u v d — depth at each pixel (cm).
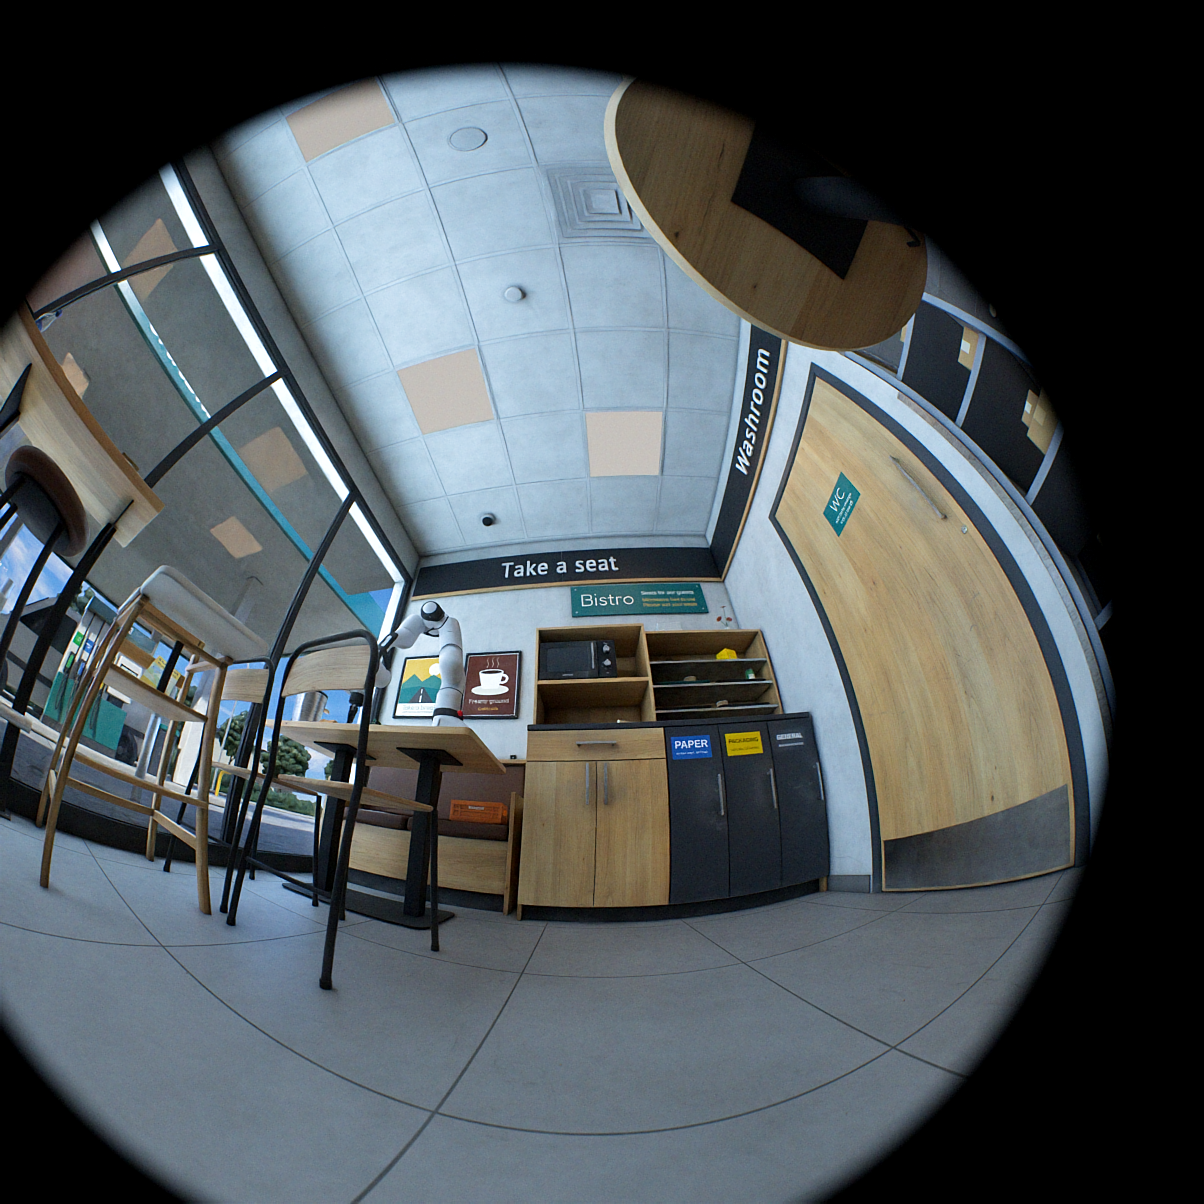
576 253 92.7
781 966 47.2
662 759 149.4
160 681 64.6
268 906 84.1
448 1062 29.6
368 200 52.0
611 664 198.3
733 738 144.6
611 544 292.2
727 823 128.4
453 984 59.9
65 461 31.2
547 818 149.3
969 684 38.5
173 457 83.7
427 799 139.5
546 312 131.9
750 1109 10.6
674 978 58.3
